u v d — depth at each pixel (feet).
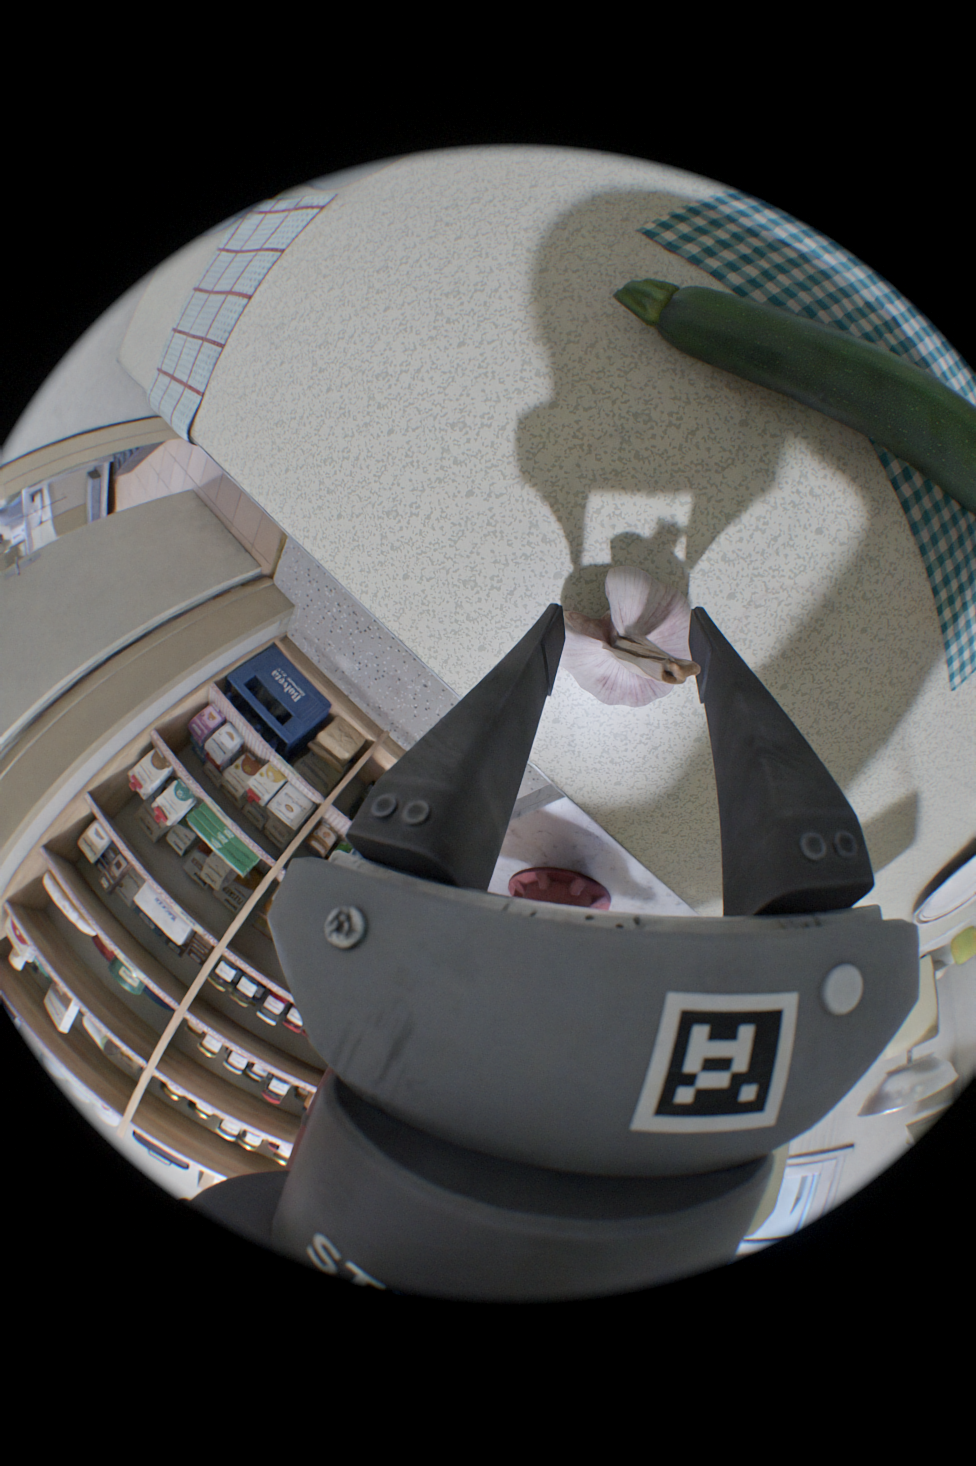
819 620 0.386
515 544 0.478
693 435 0.314
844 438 0.217
